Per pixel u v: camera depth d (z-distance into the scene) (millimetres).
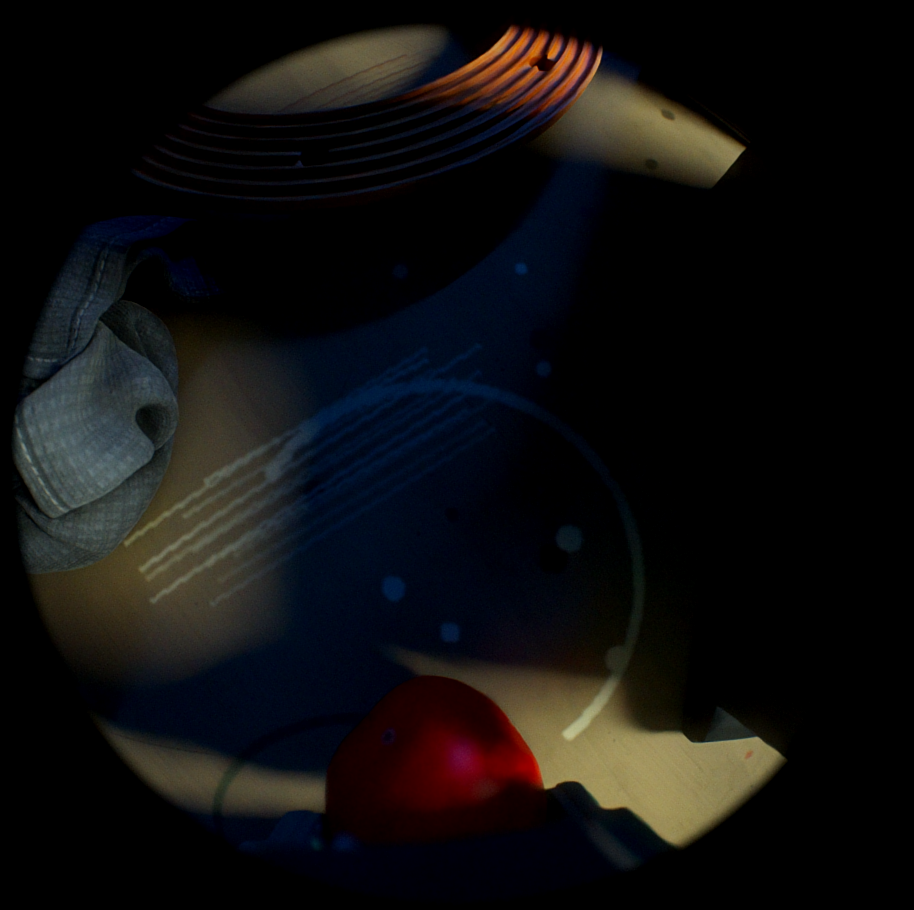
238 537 140
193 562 139
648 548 144
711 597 135
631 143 154
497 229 149
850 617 77
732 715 113
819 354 96
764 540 113
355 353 145
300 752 136
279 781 135
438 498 143
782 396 111
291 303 145
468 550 142
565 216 150
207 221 146
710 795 139
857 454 82
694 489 146
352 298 146
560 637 141
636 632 142
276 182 125
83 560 122
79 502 97
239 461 141
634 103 155
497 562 142
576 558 143
